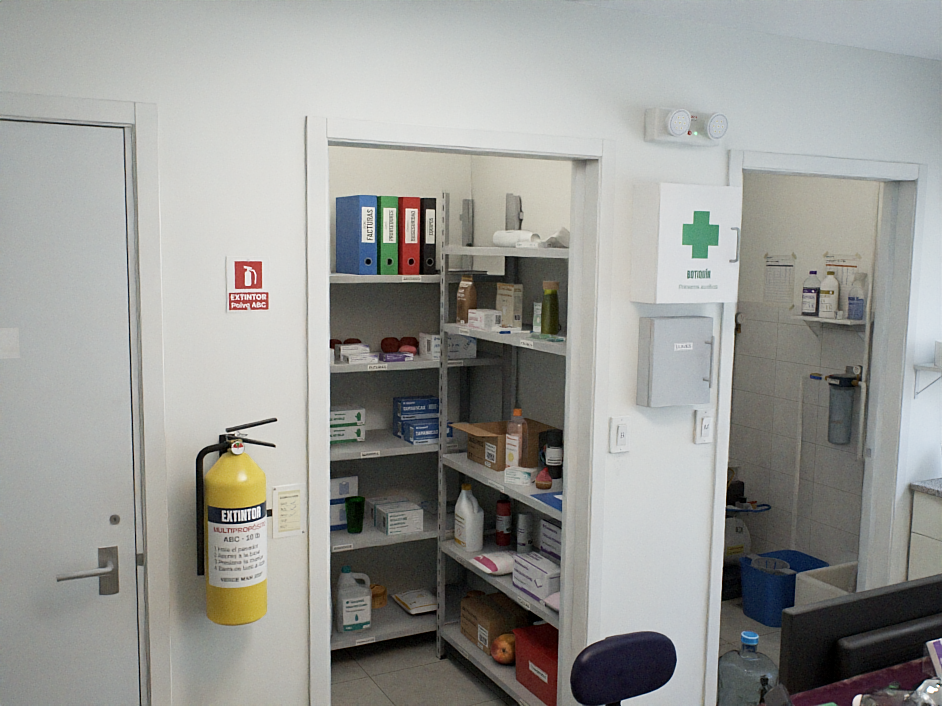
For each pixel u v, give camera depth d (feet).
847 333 15.029
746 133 10.030
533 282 12.885
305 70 7.761
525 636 11.433
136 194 7.248
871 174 10.925
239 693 8.109
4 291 6.915
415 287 14.176
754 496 17.019
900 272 11.556
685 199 9.204
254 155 7.647
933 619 5.519
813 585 13.887
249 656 8.113
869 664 5.244
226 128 7.519
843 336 15.102
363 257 12.348
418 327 14.275
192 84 7.361
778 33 10.018
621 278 9.486
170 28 7.240
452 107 8.412
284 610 8.214
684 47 9.524
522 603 11.084
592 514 9.606
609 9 9.059
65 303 7.116
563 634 9.921
